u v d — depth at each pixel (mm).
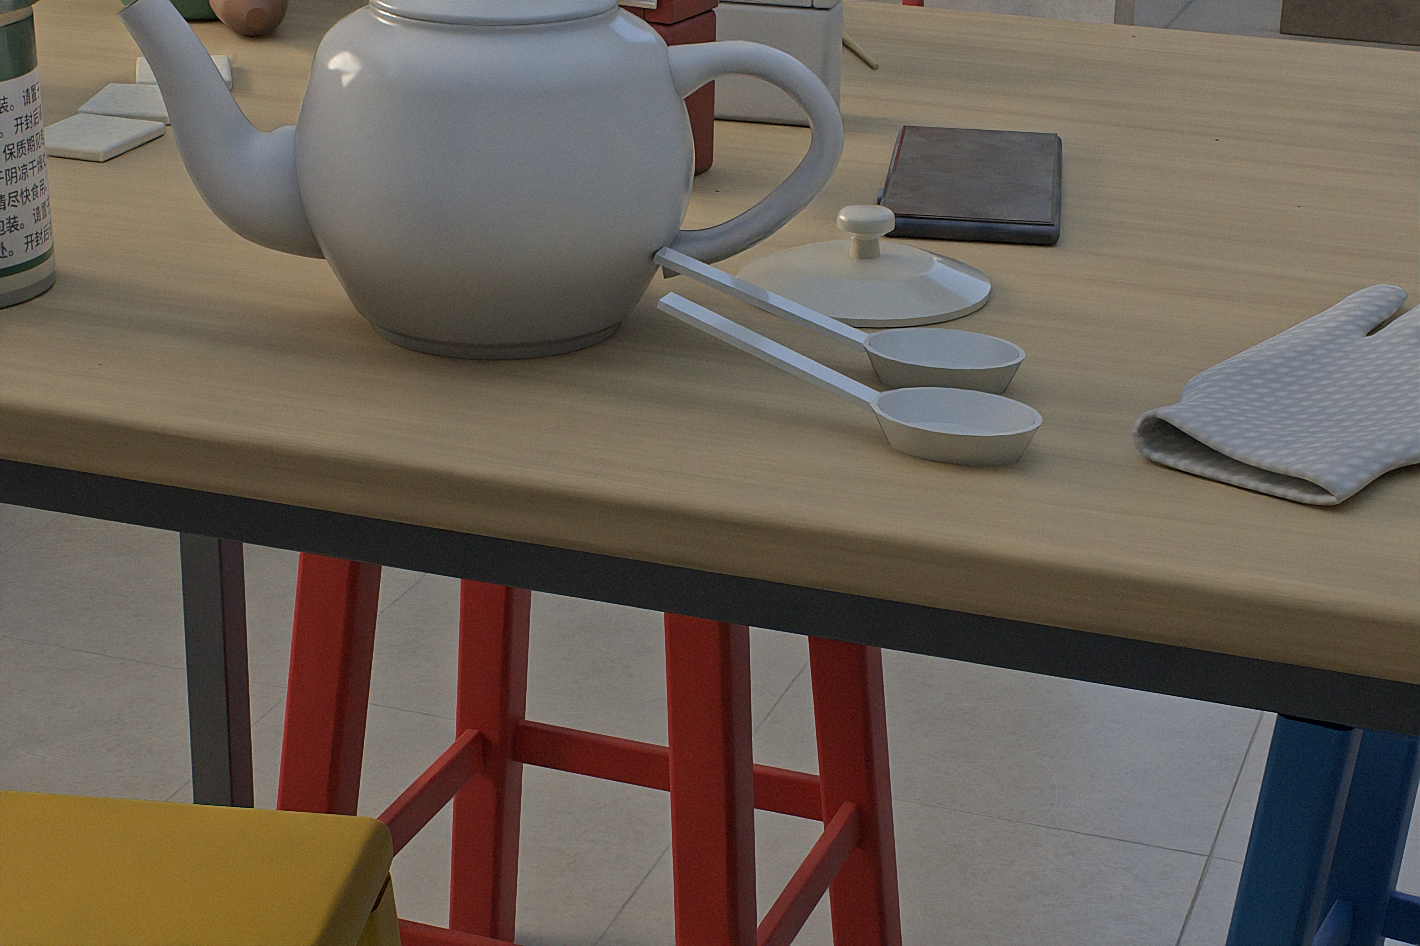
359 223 908
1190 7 5234
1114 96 1326
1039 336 975
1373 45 4945
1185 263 1064
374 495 859
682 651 1504
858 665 1743
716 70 938
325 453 861
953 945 1995
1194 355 959
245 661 1764
